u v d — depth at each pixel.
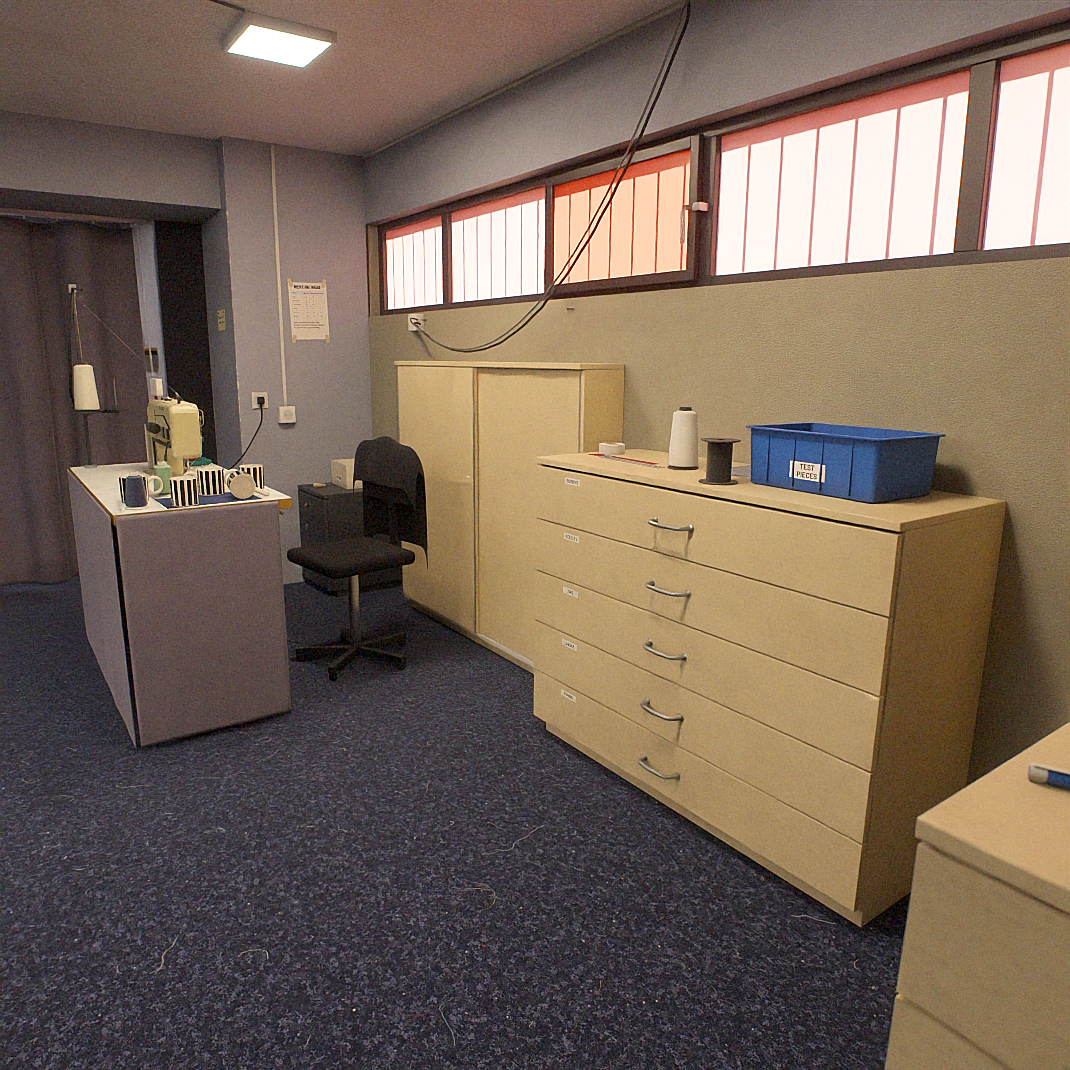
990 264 1.757
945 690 1.777
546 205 3.102
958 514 1.663
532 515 3.041
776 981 1.617
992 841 0.626
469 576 3.456
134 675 2.466
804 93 2.140
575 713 2.495
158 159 3.792
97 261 4.200
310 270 4.218
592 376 2.702
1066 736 0.804
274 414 4.246
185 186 3.883
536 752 2.573
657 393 2.667
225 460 4.482
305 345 4.276
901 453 1.738
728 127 2.380
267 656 2.710
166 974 1.618
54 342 4.215
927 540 1.605
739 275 2.416
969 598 1.764
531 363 2.889
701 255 2.530
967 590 1.751
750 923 1.788
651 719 2.202
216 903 1.837
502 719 2.807
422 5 2.408
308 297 4.238
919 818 0.661
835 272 2.151
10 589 4.298
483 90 3.191
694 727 2.067
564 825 2.169
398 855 2.029
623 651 2.267
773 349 2.265
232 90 3.186
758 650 1.862
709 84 2.332
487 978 1.623
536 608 2.605
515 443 3.078
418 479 3.255
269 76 3.027
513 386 3.043
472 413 3.275
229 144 3.873
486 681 3.137
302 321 4.242
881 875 1.761
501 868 1.981
